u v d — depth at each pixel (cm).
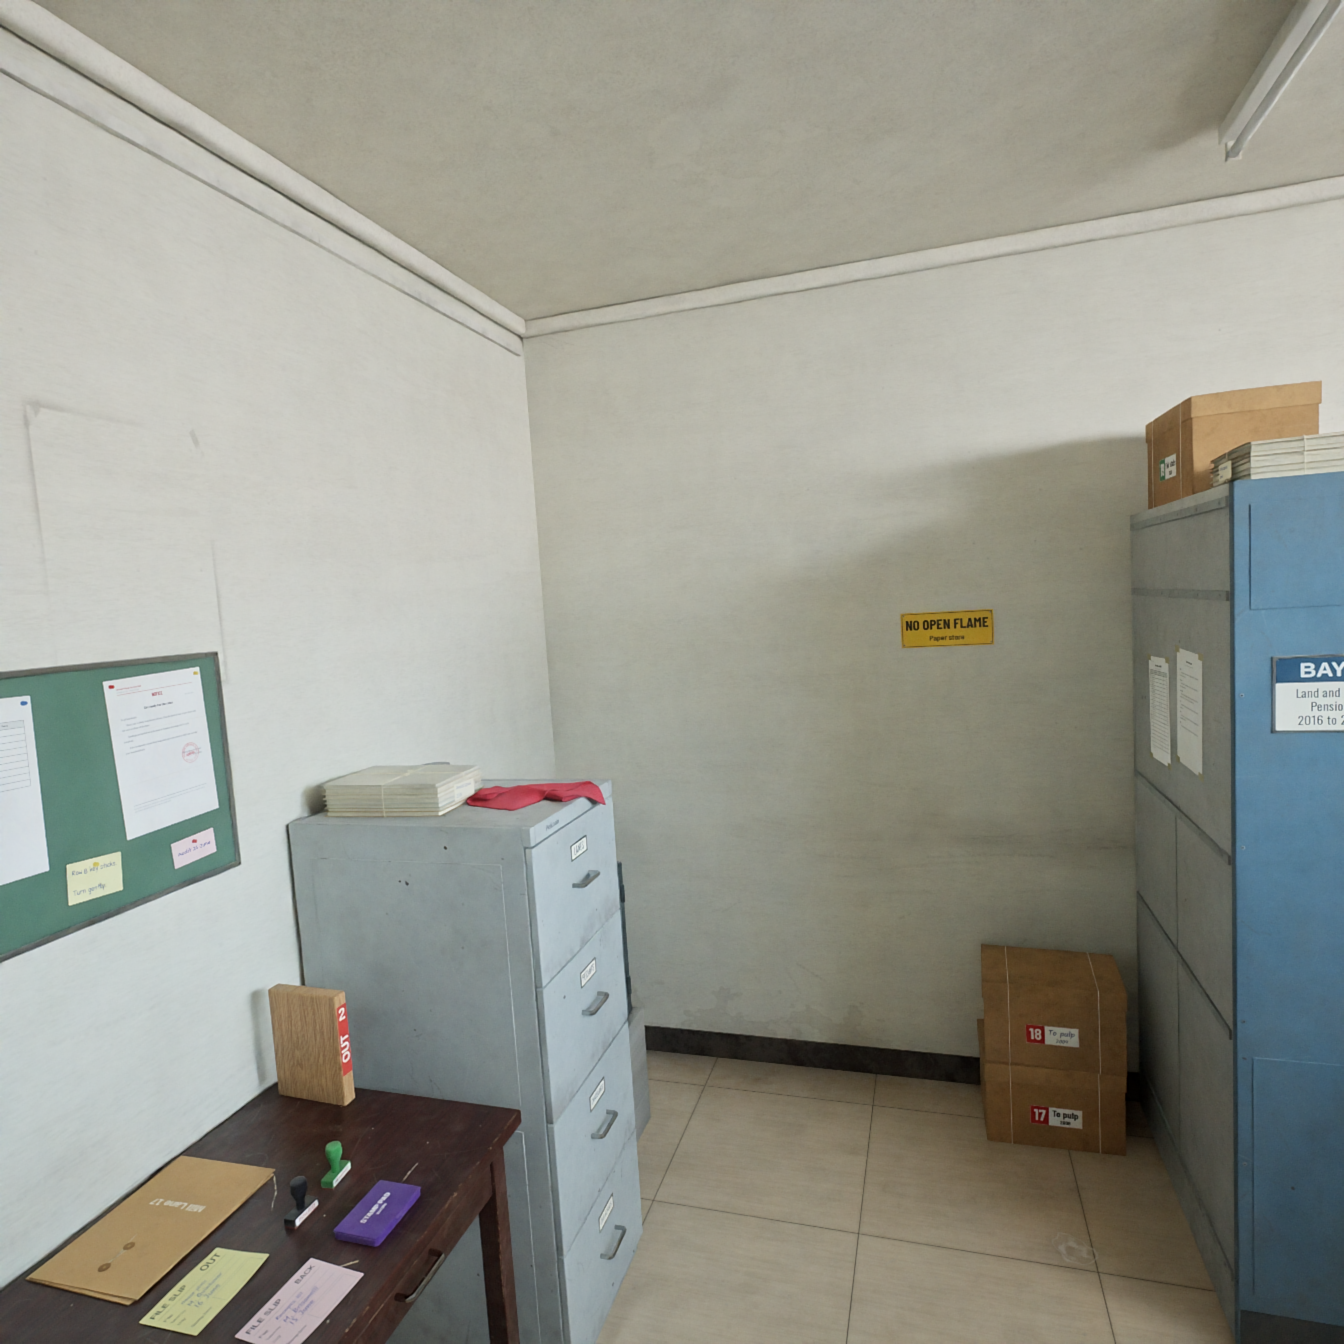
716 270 279.5
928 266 272.7
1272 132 212.7
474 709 277.3
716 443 302.3
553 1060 182.2
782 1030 317.3
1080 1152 259.0
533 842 176.8
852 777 299.9
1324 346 246.5
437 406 262.7
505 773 295.7
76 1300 129.5
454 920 183.1
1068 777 278.8
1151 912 254.4
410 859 185.1
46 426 145.6
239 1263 134.7
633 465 312.3
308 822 193.5
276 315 198.4
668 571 312.4
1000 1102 264.6
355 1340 122.2
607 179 215.0
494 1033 183.0
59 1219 142.9
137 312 163.3
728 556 305.2
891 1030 305.0
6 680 136.7
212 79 166.0
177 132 173.6
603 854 213.3
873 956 304.2
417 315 254.0
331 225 218.2
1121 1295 207.0
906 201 238.1
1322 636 172.2
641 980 332.6
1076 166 223.9
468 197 219.7
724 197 228.7
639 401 309.2
